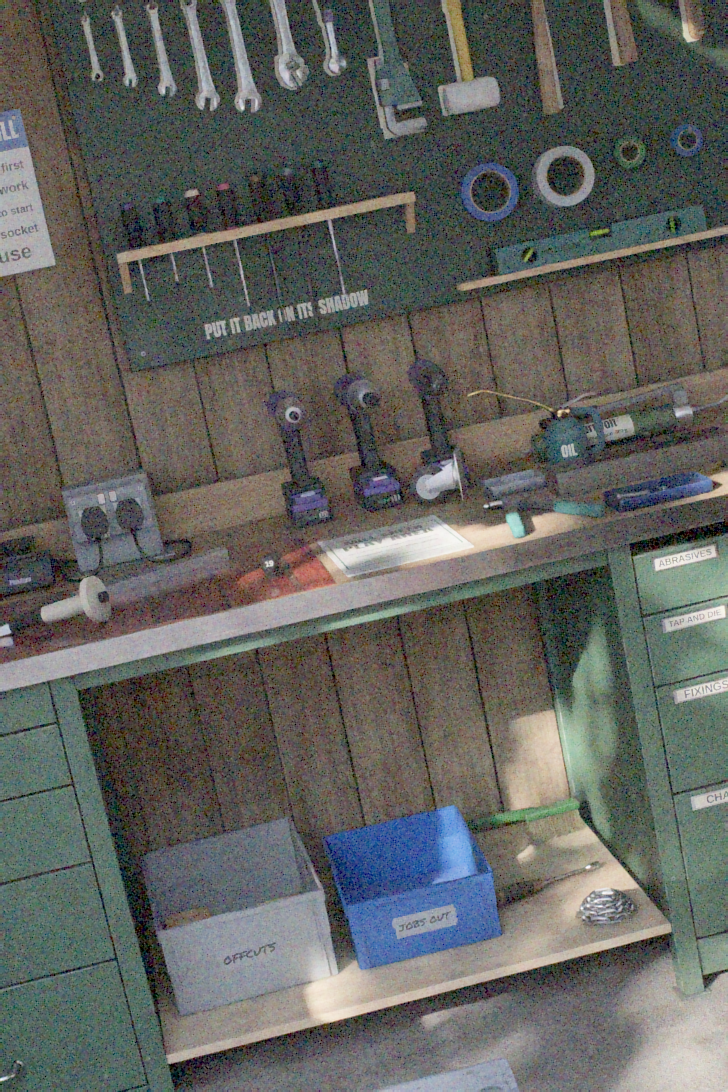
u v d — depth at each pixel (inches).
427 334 148.45
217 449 147.45
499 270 146.26
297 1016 130.00
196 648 123.14
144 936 150.29
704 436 136.01
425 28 143.08
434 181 145.41
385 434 149.45
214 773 152.40
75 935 125.30
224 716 151.63
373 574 123.42
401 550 127.87
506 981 141.70
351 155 143.98
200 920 132.38
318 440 148.65
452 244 146.57
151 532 141.33
